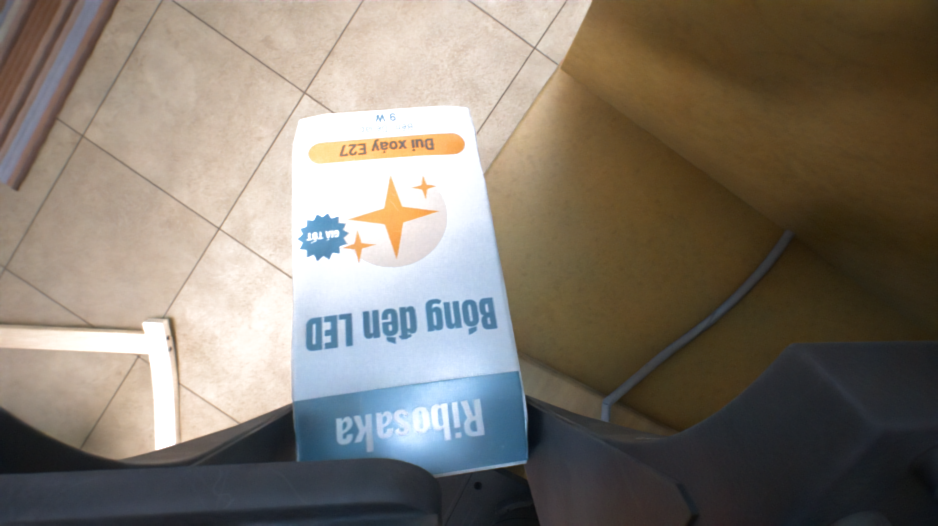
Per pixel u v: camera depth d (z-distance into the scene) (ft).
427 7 3.648
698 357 1.107
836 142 0.665
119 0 3.685
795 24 0.522
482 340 0.439
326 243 0.469
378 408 0.408
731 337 1.101
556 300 1.100
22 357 3.983
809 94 0.610
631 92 0.932
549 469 0.393
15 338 3.813
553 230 1.084
